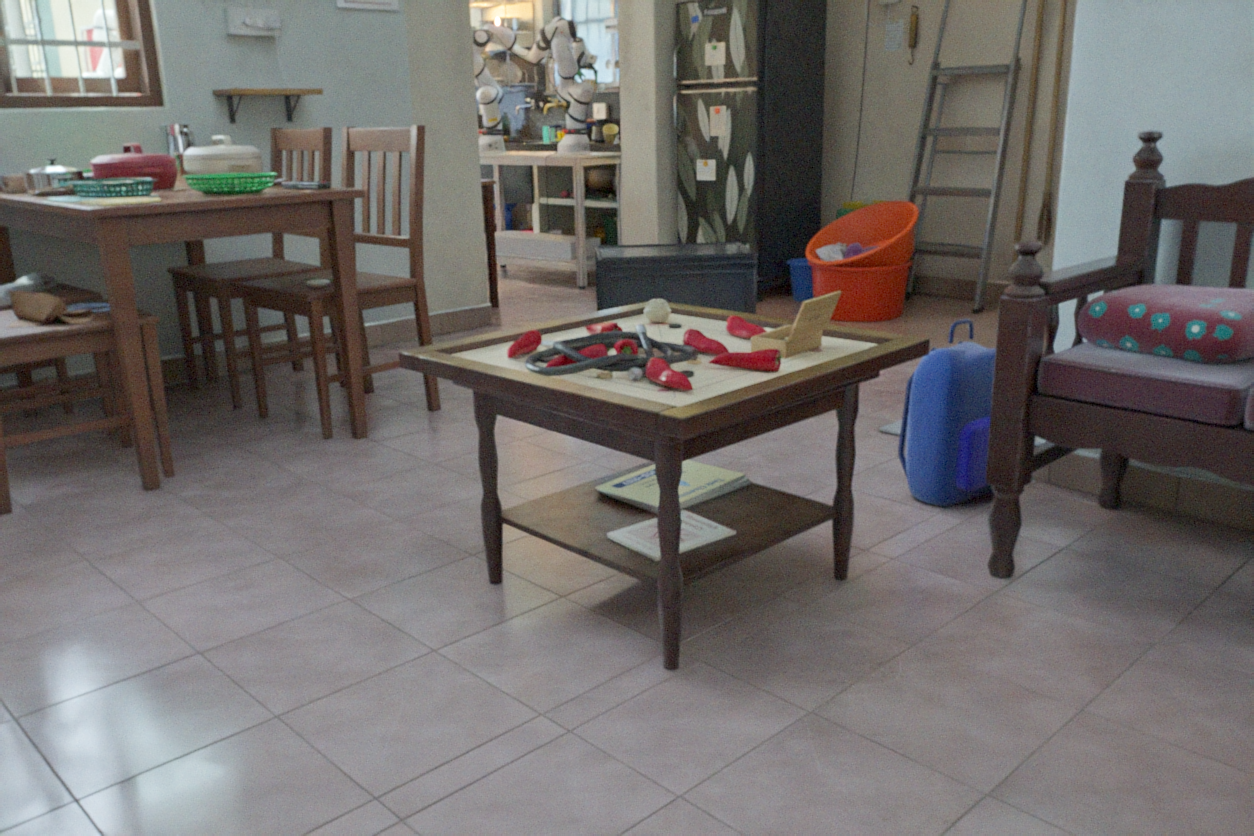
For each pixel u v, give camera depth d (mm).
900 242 4738
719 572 2238
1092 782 1514
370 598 2150
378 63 4326
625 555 1945
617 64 6874
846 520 2137
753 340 2029
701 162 5420
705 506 2179
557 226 6948
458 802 1501
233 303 4091
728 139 5262
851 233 5155
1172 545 2320
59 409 3650
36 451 3181
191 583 2239
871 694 1755
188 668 1888
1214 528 2408
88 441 3270
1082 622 1983
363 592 2178
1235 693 1734
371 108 4342
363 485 2819
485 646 1943
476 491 2754
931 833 1415
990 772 1542
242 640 1987
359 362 3175
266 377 4044
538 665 1872
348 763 1598
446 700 1766
